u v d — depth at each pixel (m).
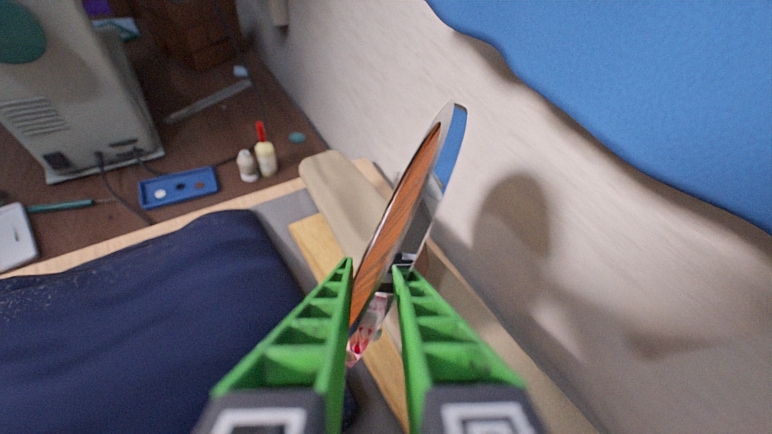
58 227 0.487
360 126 0.555
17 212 0.489
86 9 0.882
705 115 0.122
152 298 0.302
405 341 0.090
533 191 0.302
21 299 0.280
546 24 0.157
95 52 0.438
